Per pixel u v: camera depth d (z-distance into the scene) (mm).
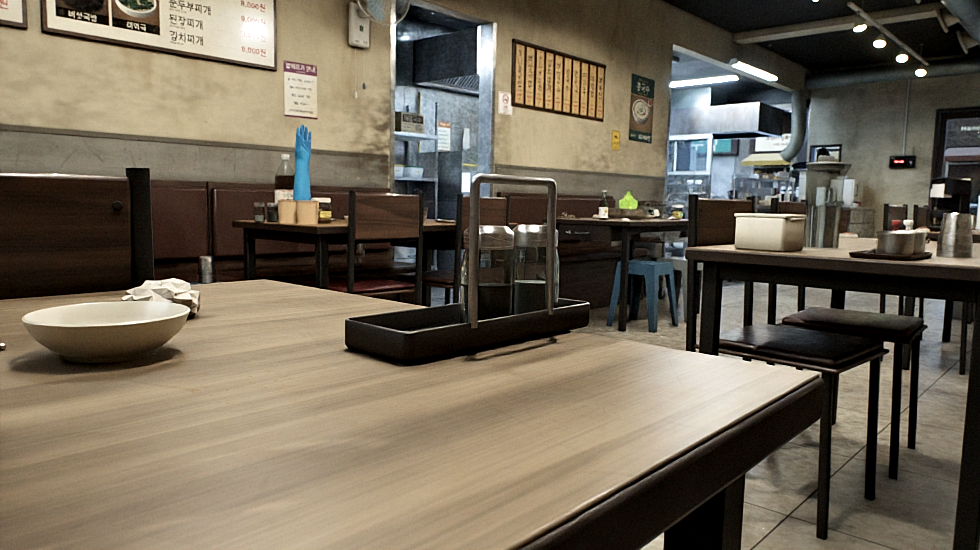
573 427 334
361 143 4130
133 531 222
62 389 381
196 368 433
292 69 3748
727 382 425
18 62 2830
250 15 3525
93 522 228
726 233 2065
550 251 552
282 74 3709
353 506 243
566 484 266
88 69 3021
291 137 3781
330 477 268
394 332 457
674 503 296
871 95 9251
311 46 3825
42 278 758
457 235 3124
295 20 3739
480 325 498
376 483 263
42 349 477
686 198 10106
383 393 386
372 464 282
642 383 418
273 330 562
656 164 6748
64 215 767
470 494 255
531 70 5210
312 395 379
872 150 9284
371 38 4119
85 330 419
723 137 11045
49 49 2906
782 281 1661
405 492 256
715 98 10454
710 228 1996
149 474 268
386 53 4211
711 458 322
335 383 405
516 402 373
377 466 280
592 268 5356
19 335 522
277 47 3675
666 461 294
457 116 7311
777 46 8352
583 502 250
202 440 306
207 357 463
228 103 3502
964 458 1422
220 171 3498
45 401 358
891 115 9106
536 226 586
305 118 3835
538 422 340
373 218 2791
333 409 355
